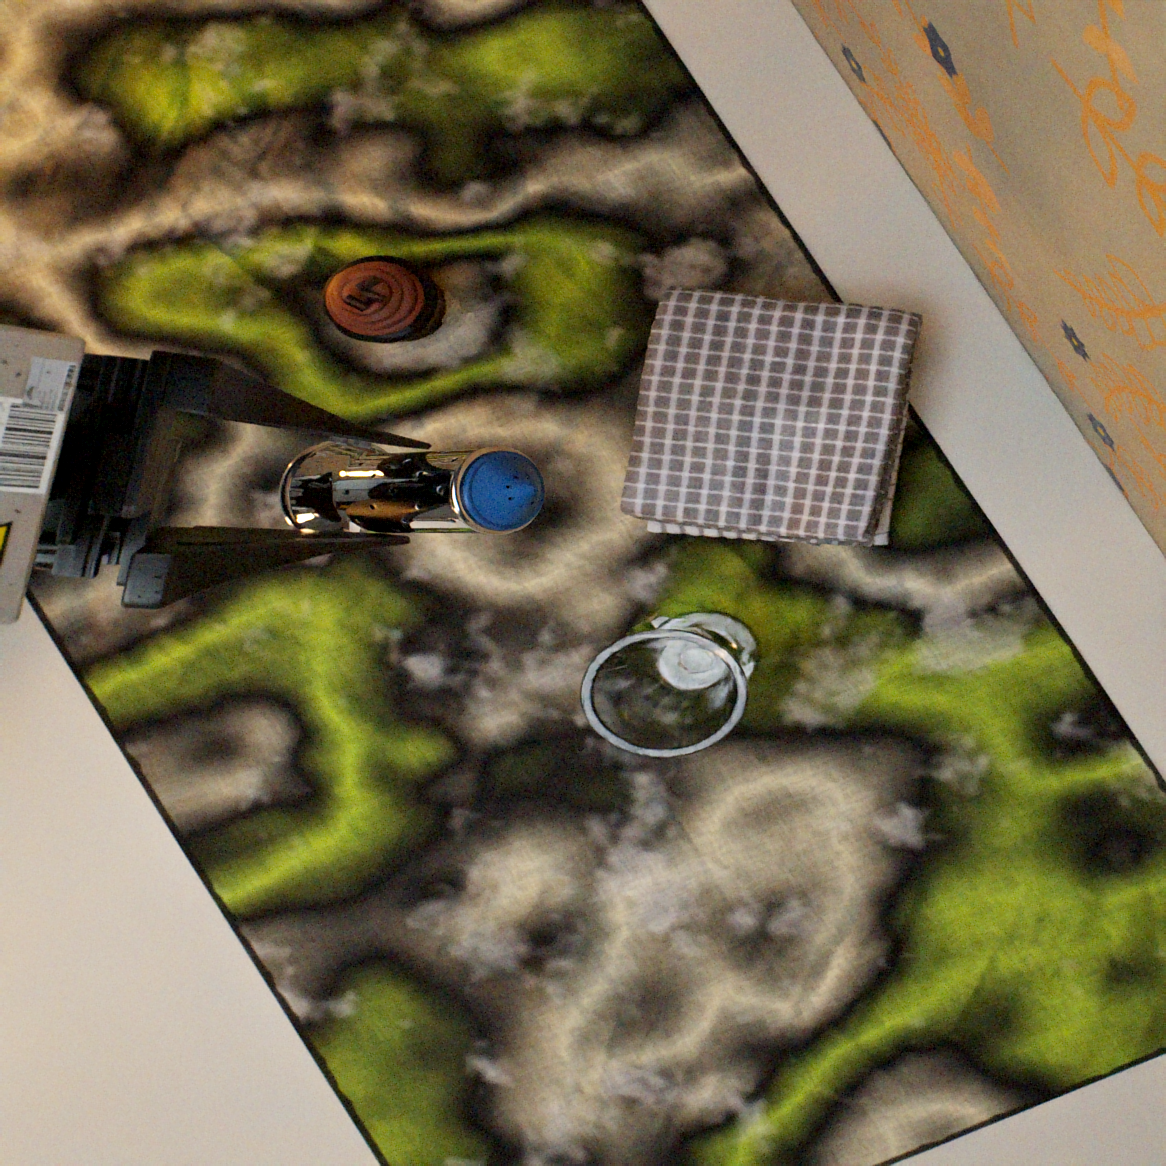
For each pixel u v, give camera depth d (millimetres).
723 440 670
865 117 746
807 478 671
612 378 737
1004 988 719
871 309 677
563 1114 715
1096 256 481
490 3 749
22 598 291
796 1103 716
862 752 726
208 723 726
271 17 748
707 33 749
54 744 726
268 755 725
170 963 720
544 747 726
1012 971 720
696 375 668
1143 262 431
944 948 720
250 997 719
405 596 730
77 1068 717
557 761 726
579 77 746
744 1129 715
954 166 615
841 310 675
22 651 729
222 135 744
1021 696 728
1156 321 460
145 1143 715
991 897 722
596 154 744
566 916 721
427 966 719
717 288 740
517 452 437
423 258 741
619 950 720
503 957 720
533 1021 718
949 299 741
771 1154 714
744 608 730
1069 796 725
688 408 670
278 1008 719
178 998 719
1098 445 716
